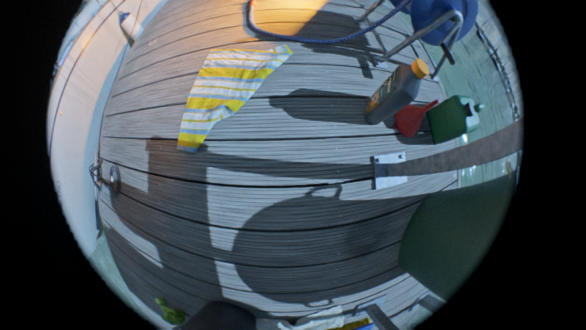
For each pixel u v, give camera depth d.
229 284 0.270
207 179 0.378
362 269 0.284
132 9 0.592
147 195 0.347
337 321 0.180
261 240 0.330
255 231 0.343
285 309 0.235
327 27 0.553
